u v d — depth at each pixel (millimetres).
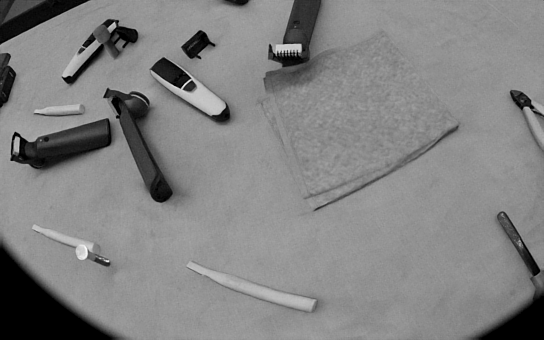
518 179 281
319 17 572
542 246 207
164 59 524
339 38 524
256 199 344
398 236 276
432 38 480
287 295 235
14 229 298
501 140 326
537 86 363
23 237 289
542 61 390
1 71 593
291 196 340
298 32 481
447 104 388
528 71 386
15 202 341
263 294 238
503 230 242
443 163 329
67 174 391
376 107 405
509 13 477
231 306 238
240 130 426
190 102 454
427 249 255
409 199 307
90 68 584
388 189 323
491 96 377
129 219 332
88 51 587
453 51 451
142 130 449
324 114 414
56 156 420
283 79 452
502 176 291
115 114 464
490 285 198
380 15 544
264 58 523
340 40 520
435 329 179
